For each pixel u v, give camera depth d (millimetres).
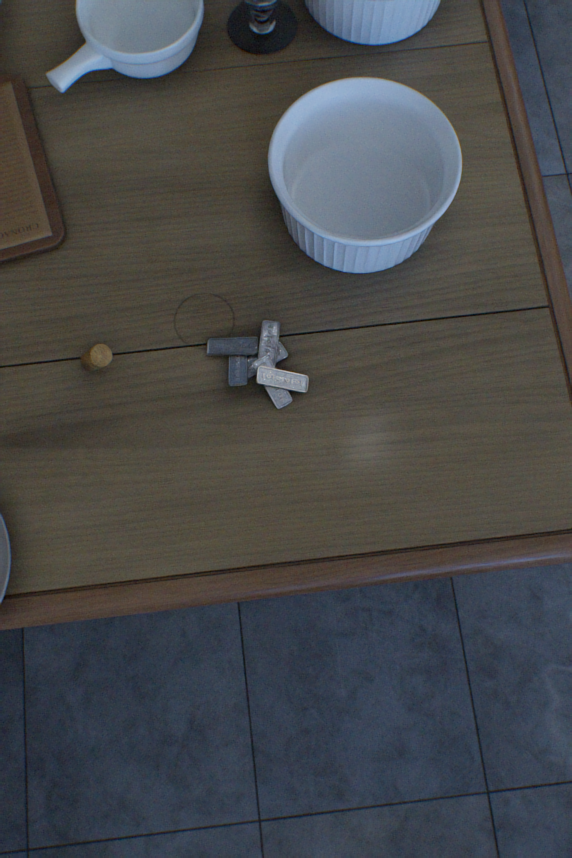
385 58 1023
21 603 840
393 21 987
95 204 969
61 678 1550
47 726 1527
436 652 1556
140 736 1520
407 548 855
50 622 846
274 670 1550
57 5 1051
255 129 996
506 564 850
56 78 952
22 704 1538
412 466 876
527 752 1505
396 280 937
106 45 1015
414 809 1481
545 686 1537
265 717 1527
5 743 1519
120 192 973
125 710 1533
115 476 876
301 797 1488
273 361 899
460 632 1567
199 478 874
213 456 881
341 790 1490
